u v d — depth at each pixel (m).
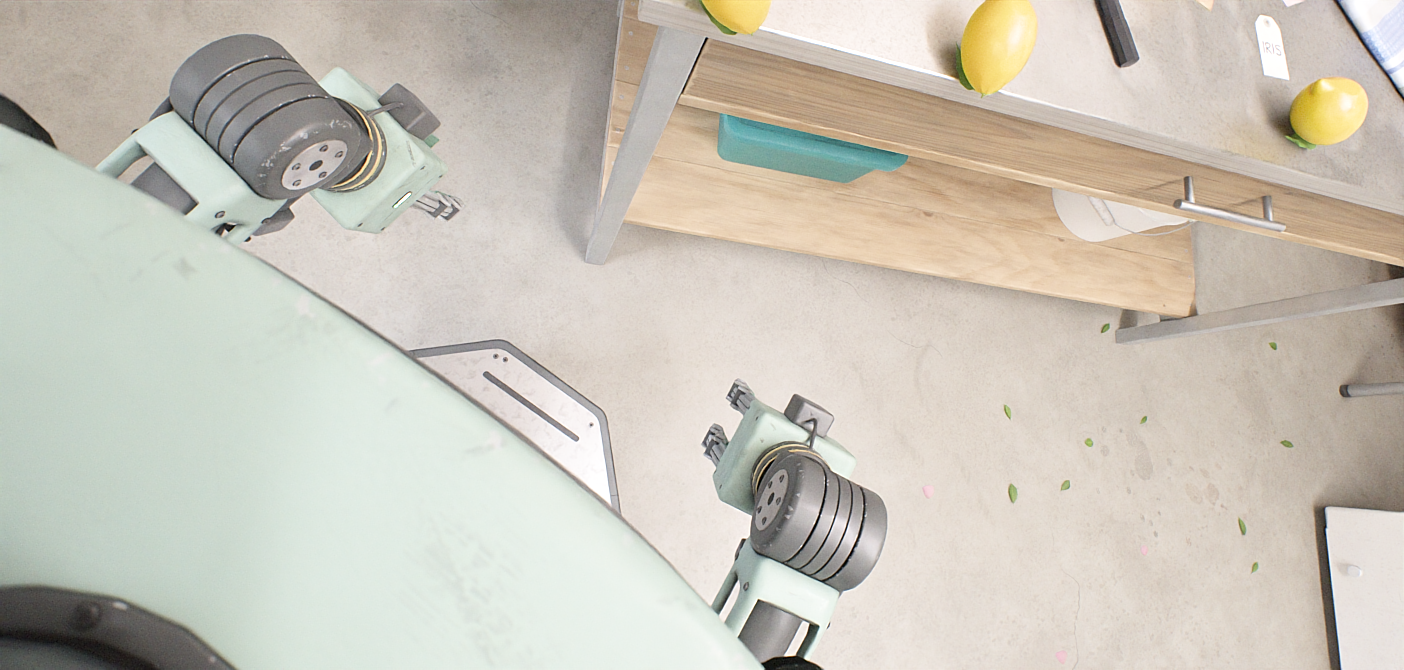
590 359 1.328
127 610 0.092
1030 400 1.620
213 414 0.100
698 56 0.628
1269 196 0.816
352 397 0.106
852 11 0.554
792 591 0.410
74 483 0.094
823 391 1.464
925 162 1.412
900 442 1.496
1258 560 1.738
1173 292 1.553
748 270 1.464
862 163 1.177
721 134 1.236
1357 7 0.745
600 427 1.055
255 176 0.359
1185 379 1.779
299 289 0.109
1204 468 1.742
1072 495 1.605
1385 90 0.755
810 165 1.254
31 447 0.093
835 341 1.495
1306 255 2.012
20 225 0.097
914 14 0.573
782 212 1.290
